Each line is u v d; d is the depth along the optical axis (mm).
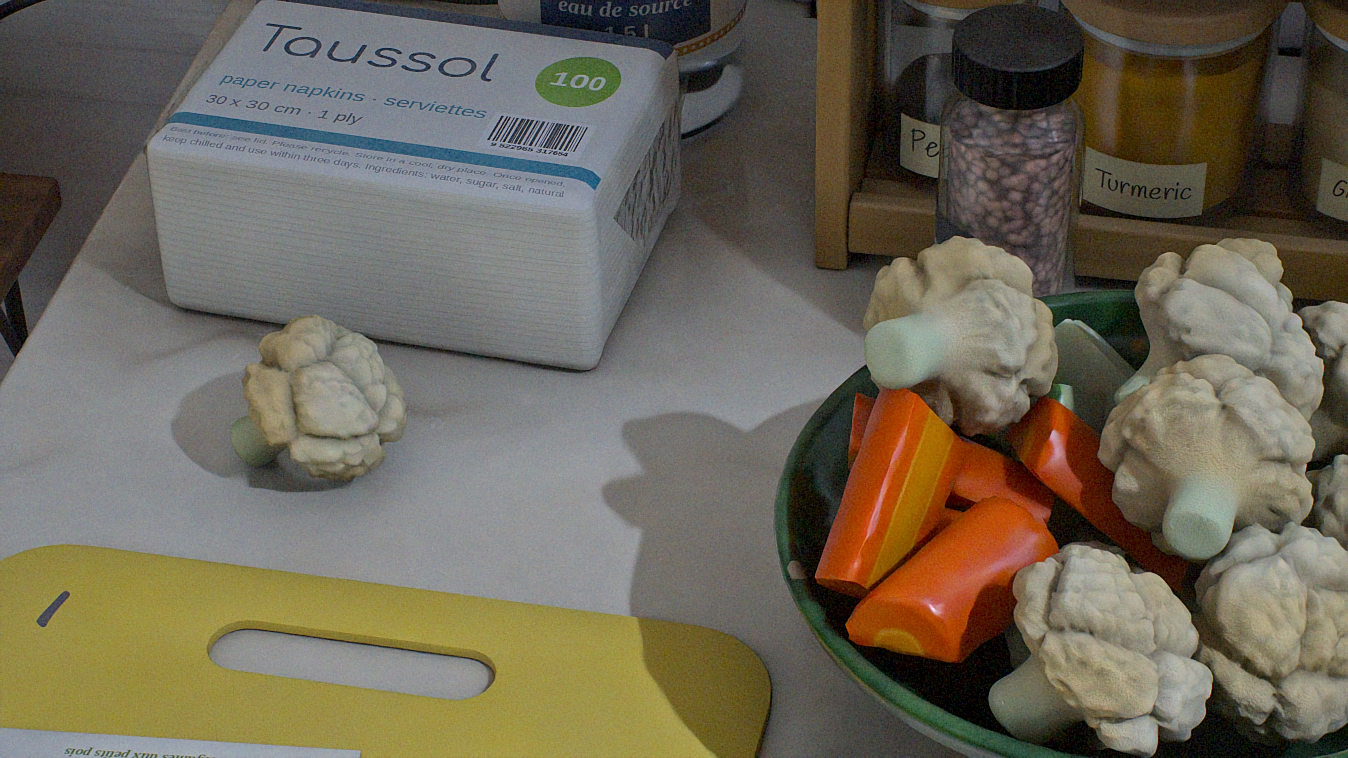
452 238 973
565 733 858
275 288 1006
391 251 982
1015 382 815
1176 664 749
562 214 958
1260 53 997
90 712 869
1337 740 798
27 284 1383
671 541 931
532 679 876
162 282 1044
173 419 983
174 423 982
